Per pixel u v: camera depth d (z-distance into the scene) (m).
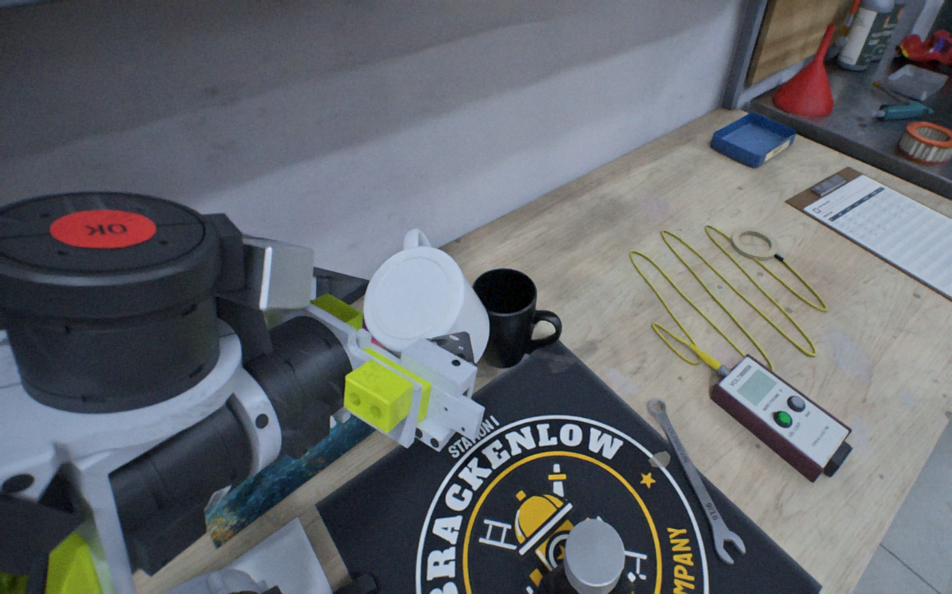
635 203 0.916
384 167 0.681
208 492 0.206
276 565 0.475
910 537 1.420
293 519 0.506
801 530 0.512
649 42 0.927
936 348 0.691
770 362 0.660
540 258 0.800
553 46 0.775
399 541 0.494
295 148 0.587
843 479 0.553
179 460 0.194
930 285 0.777
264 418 0.226
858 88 1.319
